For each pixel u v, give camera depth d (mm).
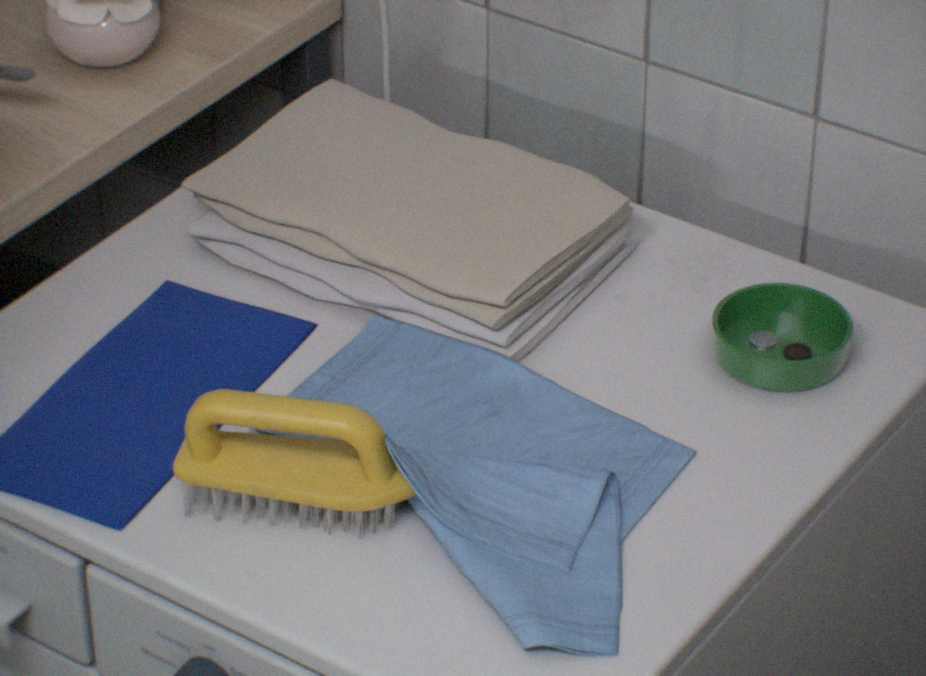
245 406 1695
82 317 1922
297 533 1724
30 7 2198
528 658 1627
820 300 1901
